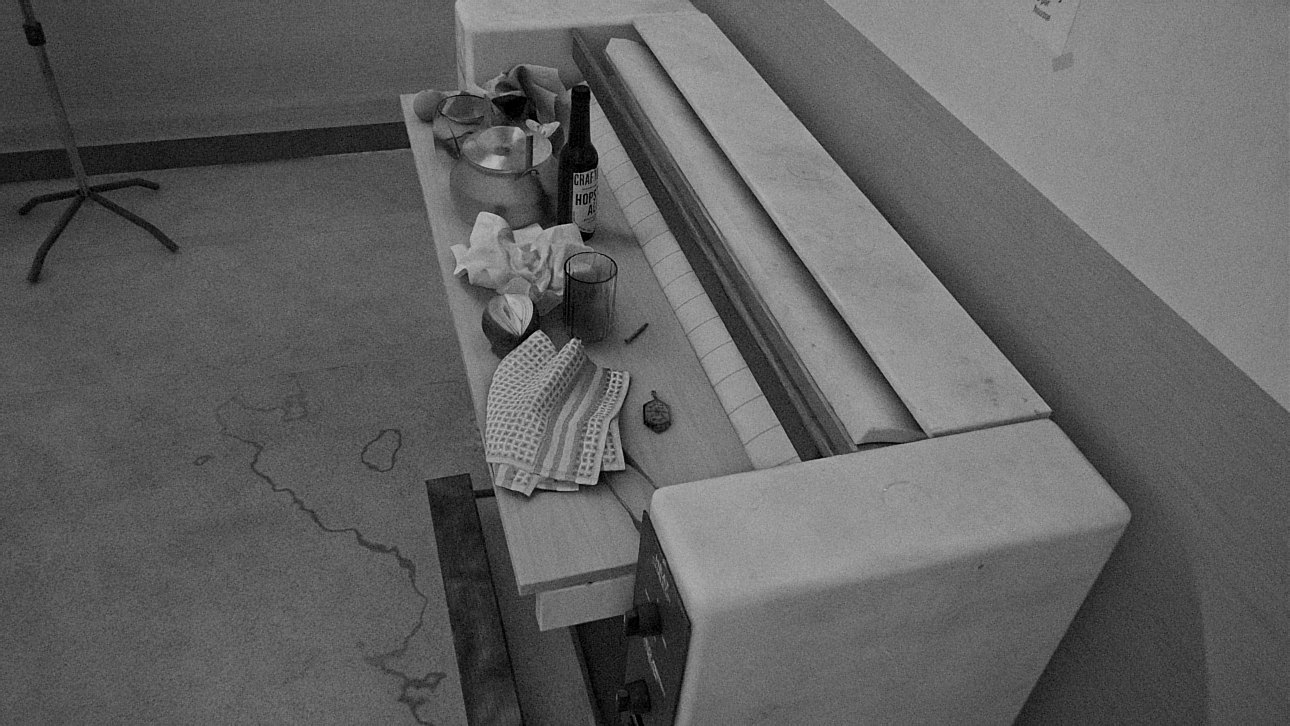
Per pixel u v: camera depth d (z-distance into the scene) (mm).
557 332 1265
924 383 1051
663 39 1712
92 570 2052
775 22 1687
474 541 1980
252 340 2639
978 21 1165
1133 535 1029
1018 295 1159
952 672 1023
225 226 3041
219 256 2920
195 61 3096
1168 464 971
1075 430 1094
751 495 915
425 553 2134
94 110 3103
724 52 1684
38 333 2612
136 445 2327
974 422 1009
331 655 1933
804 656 916
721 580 839
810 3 1558
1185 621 976
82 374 2501
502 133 1462
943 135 1261
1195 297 914
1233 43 842
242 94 3201
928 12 1259
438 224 1440
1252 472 879
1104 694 1104
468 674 1752
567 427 1096
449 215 1460
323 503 2224
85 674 1872
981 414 1018
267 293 2798
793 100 1659
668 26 1758
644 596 971
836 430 1059
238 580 2054
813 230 1270
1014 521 909
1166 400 963
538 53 1774
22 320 2648
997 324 1204
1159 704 1025
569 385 1147
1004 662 1043
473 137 1443
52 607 1980
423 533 2175
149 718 1813
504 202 1401
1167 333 951
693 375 1215
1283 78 802
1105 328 1030
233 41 3090
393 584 2068
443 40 3275
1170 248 935
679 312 1308
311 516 2194
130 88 3092
